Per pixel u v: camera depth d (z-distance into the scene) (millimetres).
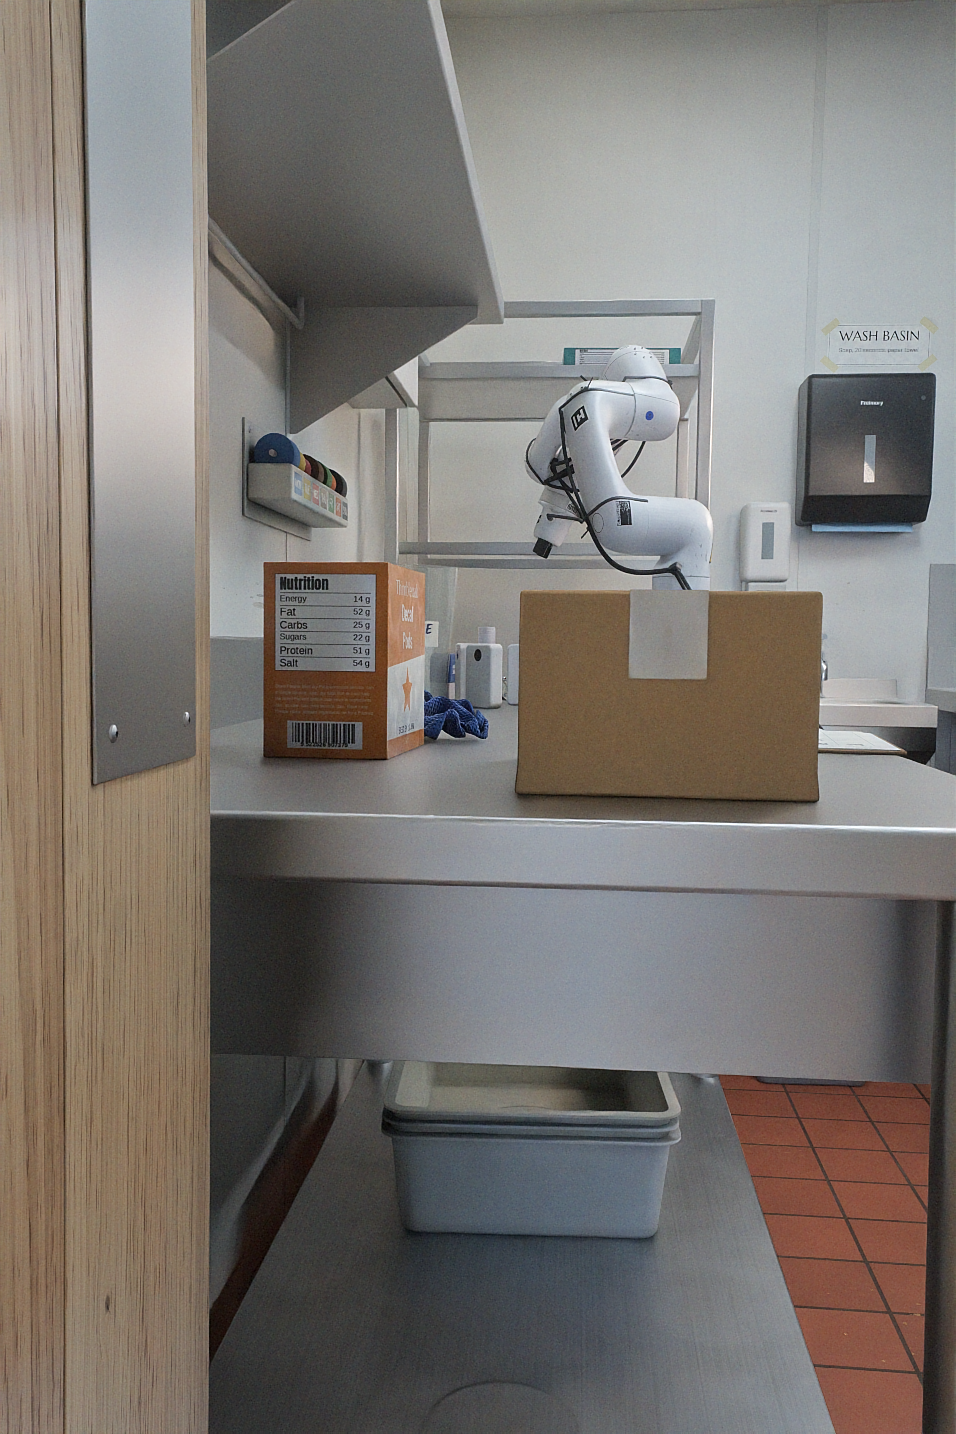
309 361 1732
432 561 2750
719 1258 1488
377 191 1282
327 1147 1794
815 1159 2388
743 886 664
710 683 757
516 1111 1502
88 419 377
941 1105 713
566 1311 1366
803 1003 795
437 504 3057
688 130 2950
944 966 708
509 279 3007
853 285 2940
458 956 812
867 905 788
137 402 414
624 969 803
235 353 1475
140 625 420
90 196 373
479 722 1222
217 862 688
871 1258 2009
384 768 926
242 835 686
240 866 687
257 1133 1644
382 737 990
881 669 2992
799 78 2921
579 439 1696
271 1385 1227
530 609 767
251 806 706
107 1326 408
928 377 2815
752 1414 1192
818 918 791
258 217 1365
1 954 326
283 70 1017
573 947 805
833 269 2942
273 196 1301
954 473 2948
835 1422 1589
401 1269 1451
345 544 2184
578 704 768
